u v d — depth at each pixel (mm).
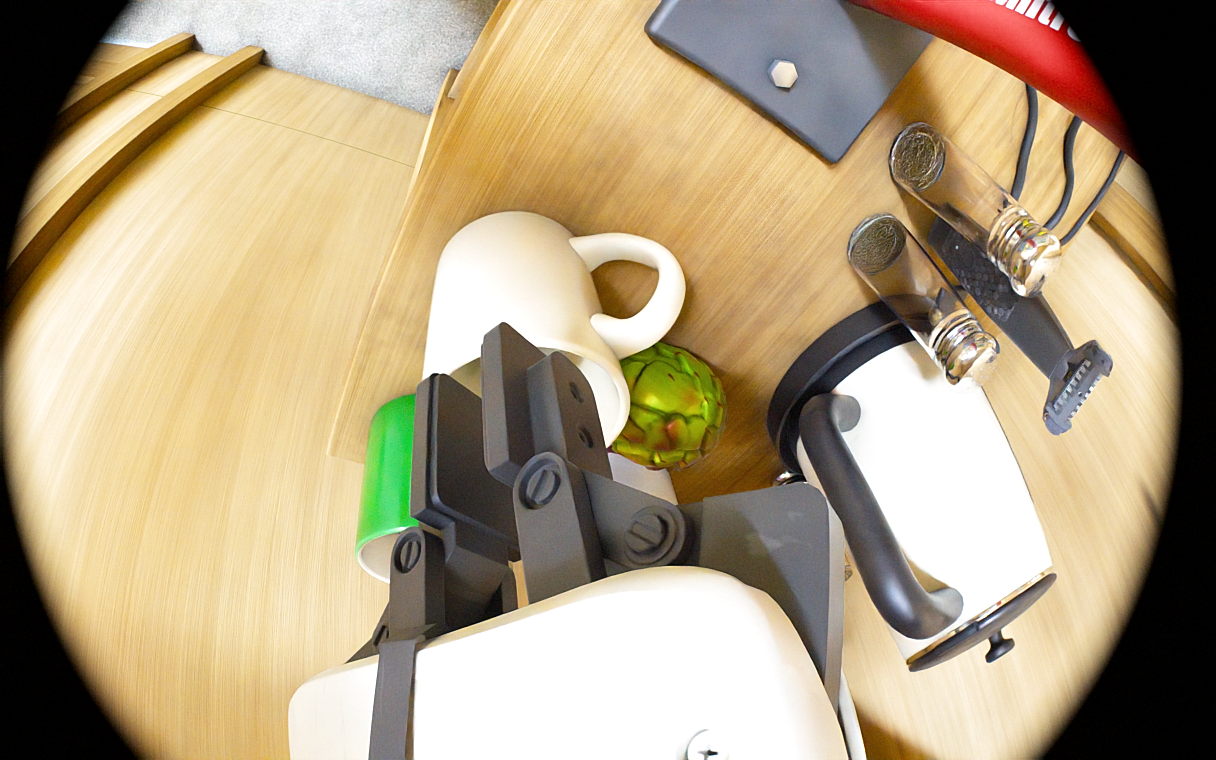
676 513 80
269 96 747
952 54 200
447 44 905
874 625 453
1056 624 276
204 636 249
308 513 363
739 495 77
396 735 58
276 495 355
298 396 426
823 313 327
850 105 213
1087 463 298
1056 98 87
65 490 231
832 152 232
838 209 271
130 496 272
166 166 497
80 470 250
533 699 54
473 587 109
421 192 231
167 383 349
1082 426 311
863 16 178
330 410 437
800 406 358
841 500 241
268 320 459
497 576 113
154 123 480
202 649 242
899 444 283
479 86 201
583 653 54
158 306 384
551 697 53
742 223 271
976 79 210
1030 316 212
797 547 68
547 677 54
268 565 315
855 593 489
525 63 197
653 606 53
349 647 310
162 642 225
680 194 254
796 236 281
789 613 63
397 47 885
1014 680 290
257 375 413
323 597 325
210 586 276
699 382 284
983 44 103
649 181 247
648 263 224
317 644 298
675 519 79
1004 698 290
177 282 414
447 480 111
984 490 242
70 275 324
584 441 112
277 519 343
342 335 502
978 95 218
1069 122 225
